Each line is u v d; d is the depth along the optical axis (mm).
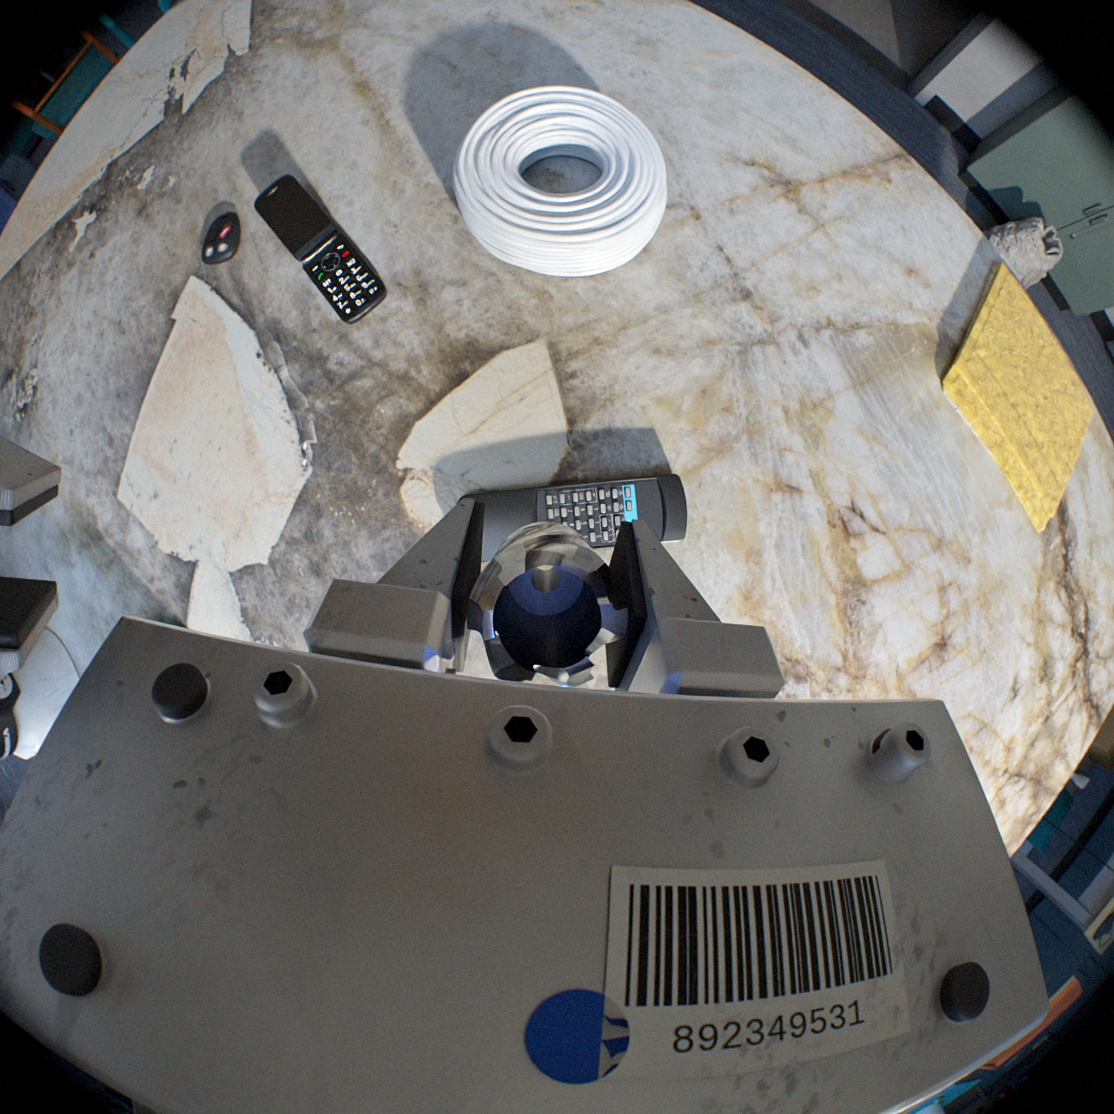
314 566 388
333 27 295
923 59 943
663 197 304
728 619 392
